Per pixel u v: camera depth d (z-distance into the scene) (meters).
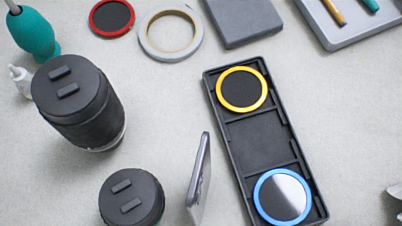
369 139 0.531
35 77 0.402
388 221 0.489
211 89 0.549
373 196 0.501
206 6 0.610
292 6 0.619
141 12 0.618
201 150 0.358
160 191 0.435
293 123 0.541
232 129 0.531
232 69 0.558
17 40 0.522
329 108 0.550
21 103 0.558
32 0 0.629
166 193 0.505
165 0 0.627
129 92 0.563
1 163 0.524
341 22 0.589
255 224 0.476
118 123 0.467
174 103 0.555
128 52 0.590
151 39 0.598
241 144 0.523
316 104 0.552
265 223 0.482
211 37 0.598
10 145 0.534
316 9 0.610
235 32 0.577
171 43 0.595
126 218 0.406
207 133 0.365
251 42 0.594
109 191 0.418
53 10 0.621
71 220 0.493
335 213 0.493
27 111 0.553
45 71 0.404
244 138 0.526
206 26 0.607
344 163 0.518
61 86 0.397
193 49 0.577
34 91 0.395
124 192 0.417
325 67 0.575
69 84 0.398
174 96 0.560
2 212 0.498
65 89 0.389
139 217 0.407
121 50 0.591
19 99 0.561
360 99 0.554
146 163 0.521
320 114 0.546
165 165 0.520
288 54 0.585
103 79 0.417
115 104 0.444
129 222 0.405
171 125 0.542
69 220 0.493
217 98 0.550
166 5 0.609
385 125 0.539
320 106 0.551
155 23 0.610
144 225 0.420
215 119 0.545
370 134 0.534
